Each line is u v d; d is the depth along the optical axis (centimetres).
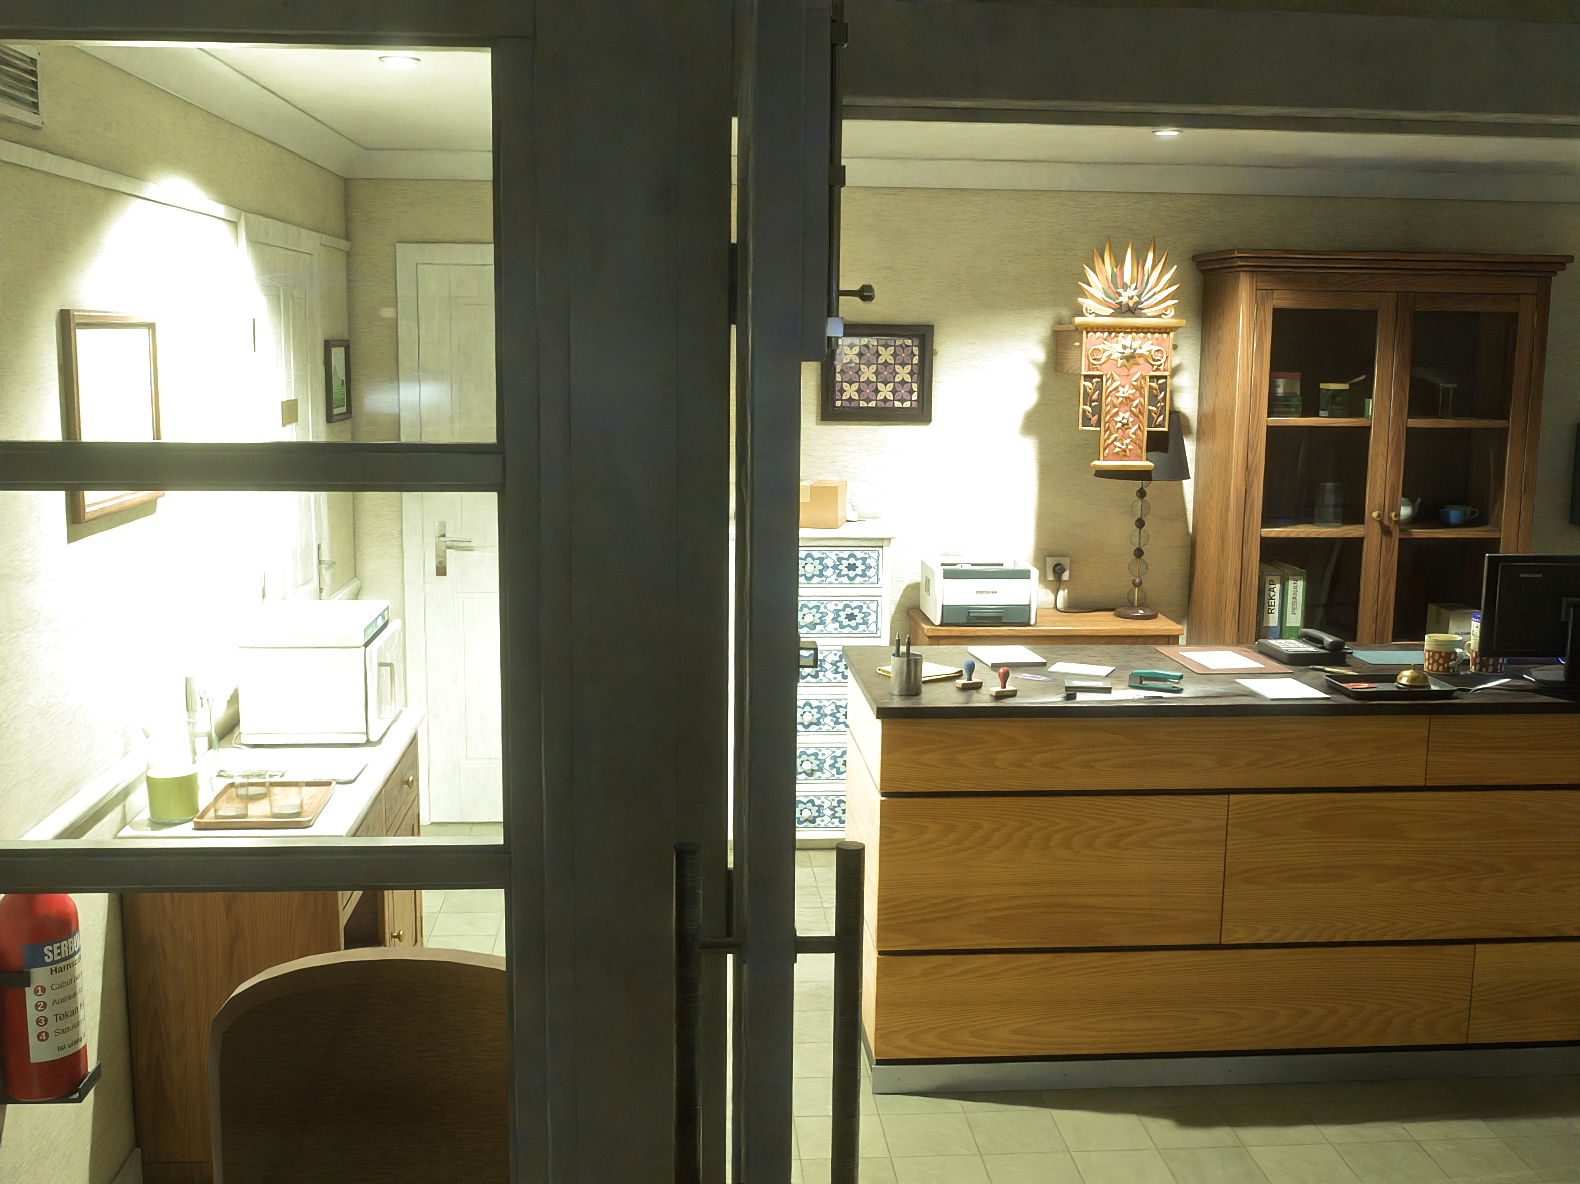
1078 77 201.8
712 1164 220.7
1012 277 584.3
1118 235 584.8
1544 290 557.3
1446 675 414.0
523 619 210.5
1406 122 211.6
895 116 206.7
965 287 583.6
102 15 195.2
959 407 590.2
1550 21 205.3
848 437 588.9
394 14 197.7
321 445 206.6
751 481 130.8
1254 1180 349.7
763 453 130.3
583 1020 215.7
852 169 570.8
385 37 199.5
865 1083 394.2
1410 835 389.4
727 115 199.4
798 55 125.7
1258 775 384.1
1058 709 375.4
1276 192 585.6
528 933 217.1
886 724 375.4
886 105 205.7
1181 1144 365.4
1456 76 205.2
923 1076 389.0
